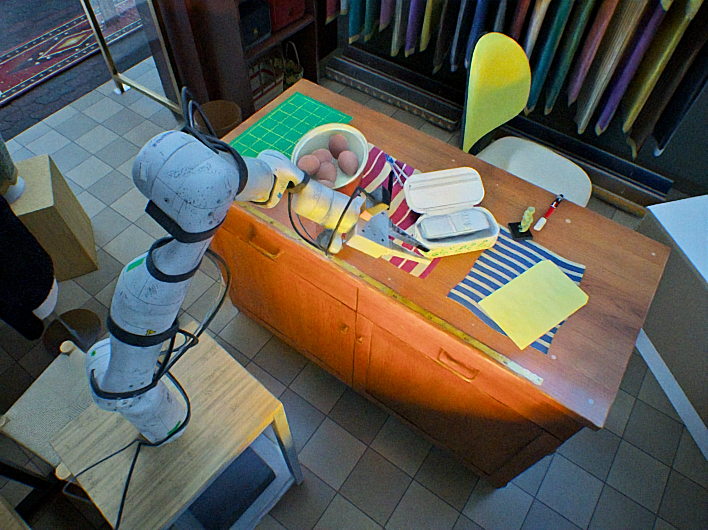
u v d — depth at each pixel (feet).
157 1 7.488
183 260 1.946
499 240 4.263
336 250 2.986
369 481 5.741
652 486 5.737
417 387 4.952
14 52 10.974
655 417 6.243
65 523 5.384
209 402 3.495
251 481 4.953
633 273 4.083
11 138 9.257
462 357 3.933
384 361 5.008
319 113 5.249
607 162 8.604
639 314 3.845
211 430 3.377
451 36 8.575
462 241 4.068
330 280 4.432
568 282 3.995
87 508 5.485
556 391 3.455
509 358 3.602
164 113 9.741
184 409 3.407
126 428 3.369
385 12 8.144
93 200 8.312
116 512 3.051
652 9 6.061
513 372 3.536
